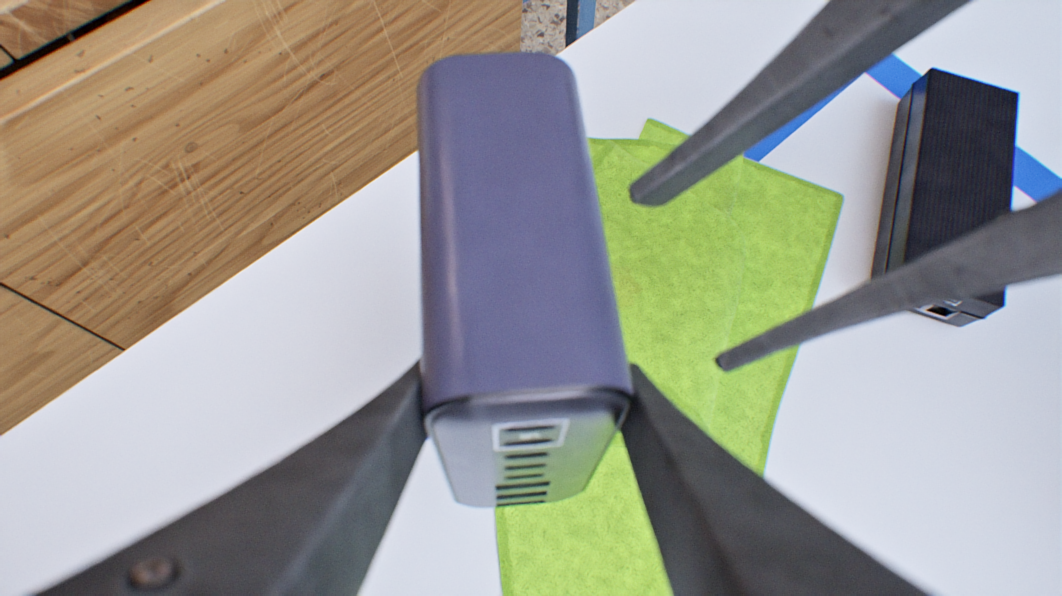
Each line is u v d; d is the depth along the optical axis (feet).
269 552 0.187
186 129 1.340
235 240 1.723
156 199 1.424
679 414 0.326
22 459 0.916
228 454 0.931
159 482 0.913
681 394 0.908
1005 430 0.993
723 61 1.238
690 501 0.237
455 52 1.790
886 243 1.051
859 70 0.351
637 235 1.046
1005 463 0.974
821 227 1.104
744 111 0.354
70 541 0.880
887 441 0.978
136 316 1.670
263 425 0.948
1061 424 1.000
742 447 0.959
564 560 0.891
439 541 0.899
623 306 0.969
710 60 1.237
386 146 1.892
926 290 0.306
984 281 0.291
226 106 1.369
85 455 0.922
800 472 0.956
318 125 1.617
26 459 0.916
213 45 1.238
